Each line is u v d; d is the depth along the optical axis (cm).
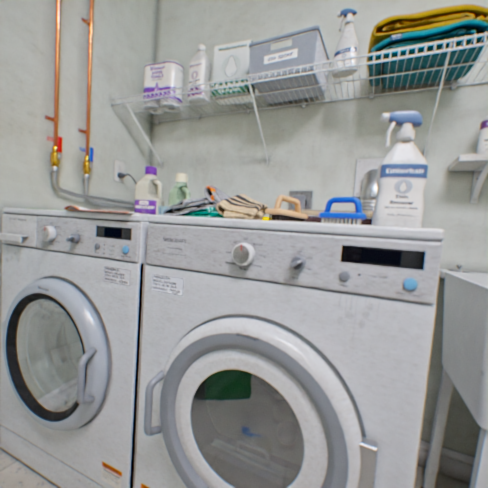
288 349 57.9
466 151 111.8
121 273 82.4
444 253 115.9
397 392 53.8
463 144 112.1
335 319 58.1
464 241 113.0
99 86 141.5
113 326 84.6
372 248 54.4
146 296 78.9
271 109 144.1
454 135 113.2
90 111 134.6
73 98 130.3
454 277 91.6
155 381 69.1
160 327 77.2
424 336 51.7
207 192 79.4
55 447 98.2
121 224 81.3
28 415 104.2
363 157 127.2
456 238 114.1
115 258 82.8
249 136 149.6
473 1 109.3
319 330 59.5
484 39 87.5
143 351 80.0
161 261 75.8
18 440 107.8
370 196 116.2
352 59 107.0
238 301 67.1
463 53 94.3
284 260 61.7
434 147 116.1
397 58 93.9
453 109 113.1
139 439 81.8
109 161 150.8
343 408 54.3
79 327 83.7
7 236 100.6
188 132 165.3
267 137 145.5
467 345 77.5
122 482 85.2
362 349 56.2
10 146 109.8
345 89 129.4
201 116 160.2
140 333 83.0
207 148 160.4
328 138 133.2
